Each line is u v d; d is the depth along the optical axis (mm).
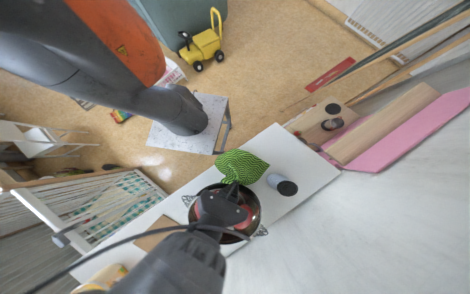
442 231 161
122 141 1152
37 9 82
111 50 129
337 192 325
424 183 221
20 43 112
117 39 126
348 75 543
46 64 129
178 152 1147
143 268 89
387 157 303
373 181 288
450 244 149
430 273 140
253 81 1192
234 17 1233
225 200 192
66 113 1167
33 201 488
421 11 889
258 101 1180
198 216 233
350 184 321
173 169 1138
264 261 279
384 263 168
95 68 144
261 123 1167
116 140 1153
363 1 1014
